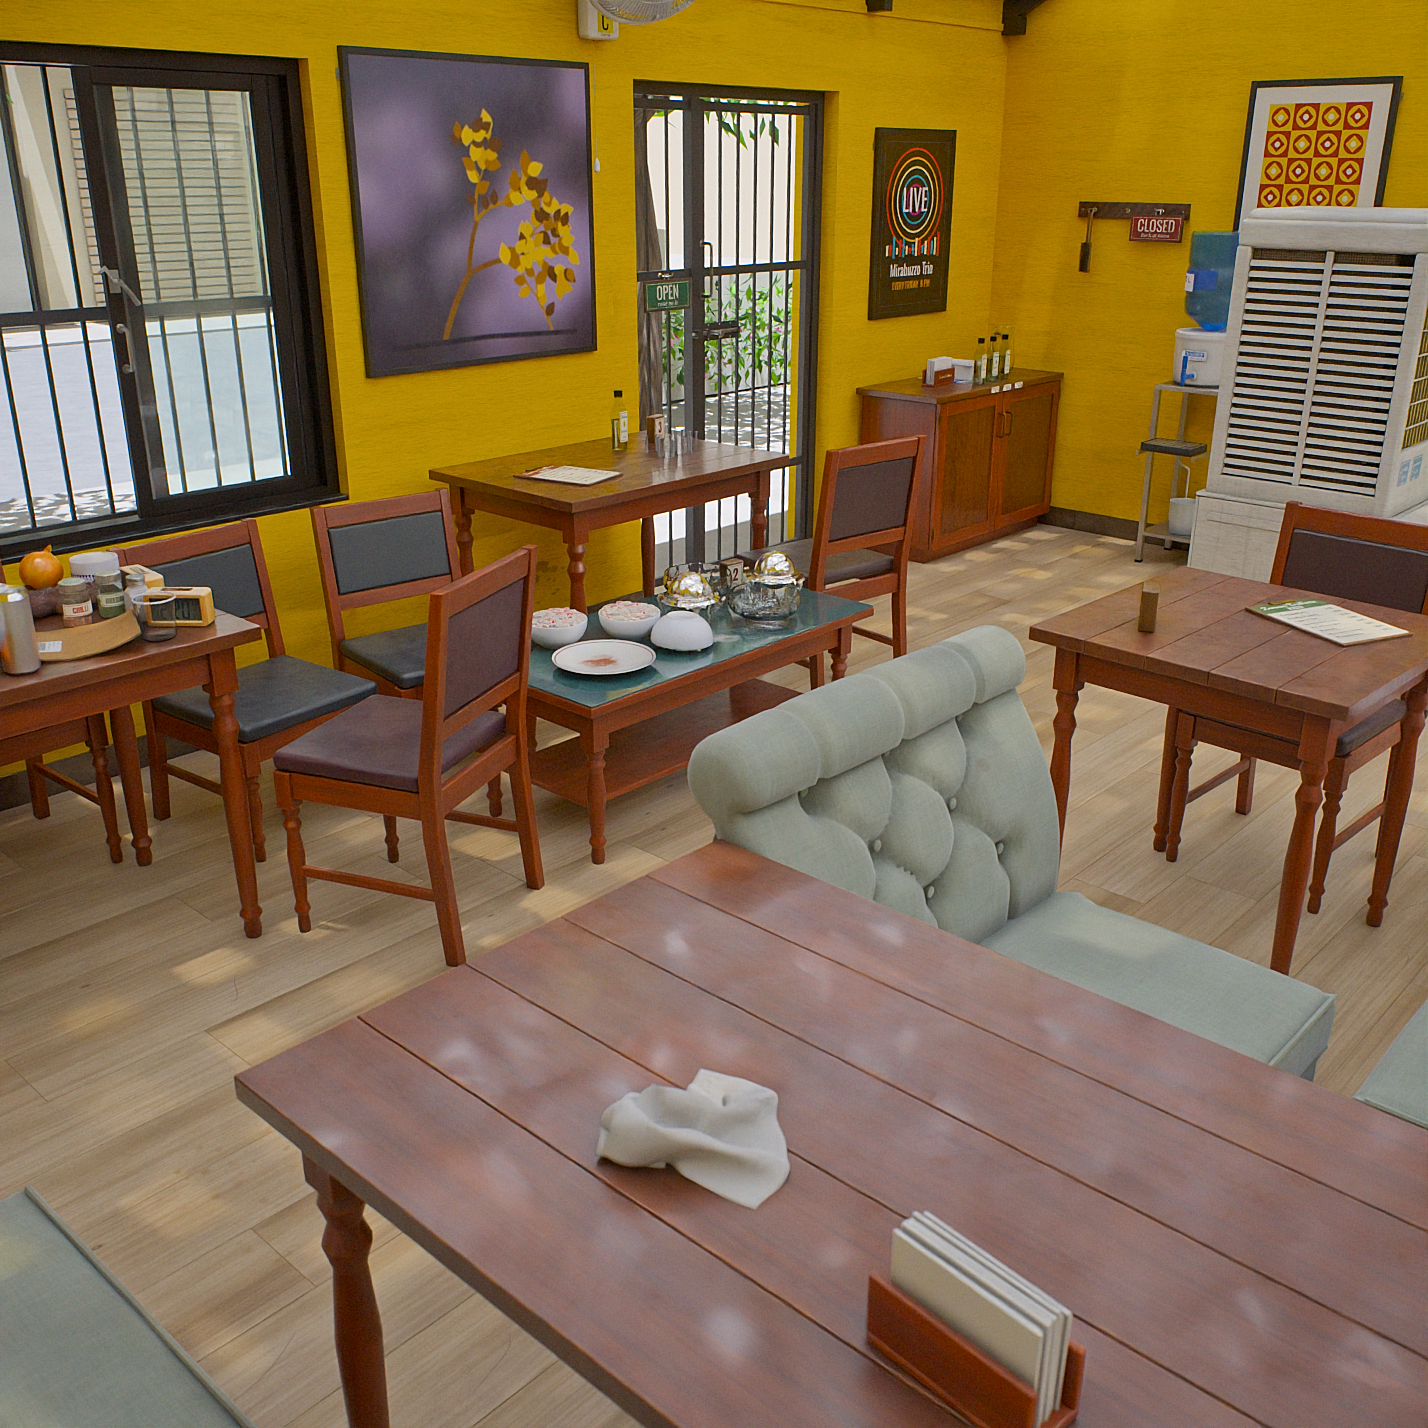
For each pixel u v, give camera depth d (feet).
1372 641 9.739
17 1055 9.333
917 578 20.153
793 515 21.395
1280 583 12.037
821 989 5.630
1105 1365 3.872
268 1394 6.774
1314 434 14.843
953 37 20.377
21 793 12.914
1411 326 13.860
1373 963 10.470
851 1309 4.058
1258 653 9.526
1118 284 21.245
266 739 11.665
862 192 19.721
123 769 11.485
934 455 20.168
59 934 10.795
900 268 20.688
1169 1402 3.757
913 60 19.834
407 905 11.236
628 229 16.691
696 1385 3.804
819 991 5.617
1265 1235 4.345
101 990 10.067
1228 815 12.844
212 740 11.784
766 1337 3.960
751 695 14.212
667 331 18.032
